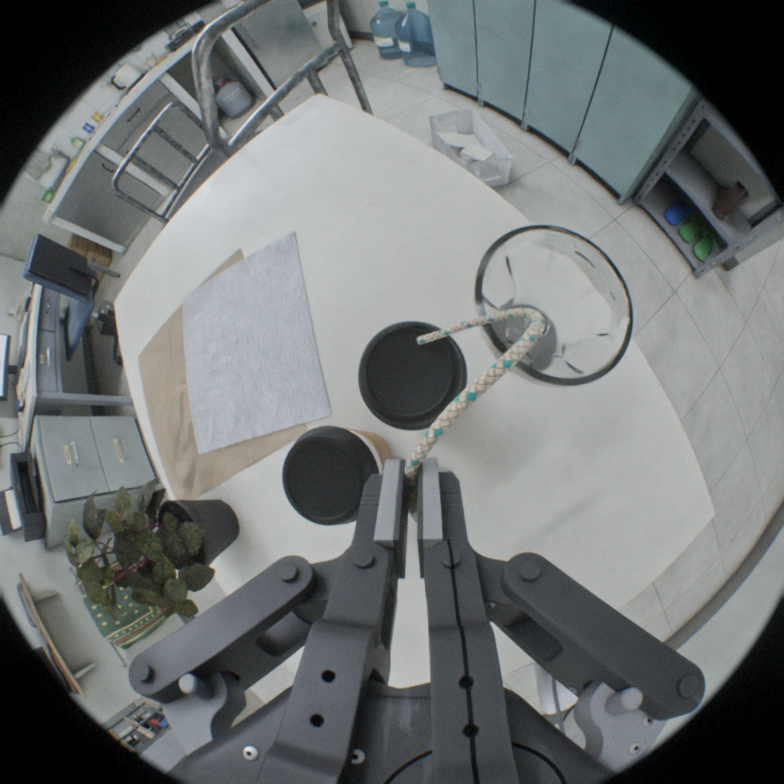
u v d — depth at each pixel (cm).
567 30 28.1
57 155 60.8
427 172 27.2
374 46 115.9
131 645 70.8
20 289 90.4
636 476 21.5
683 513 19.5
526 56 49.9
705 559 66.2
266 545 29.6
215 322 32.2
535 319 8.9
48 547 64.4
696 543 69.0
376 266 28.0
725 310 68.9
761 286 59.5
